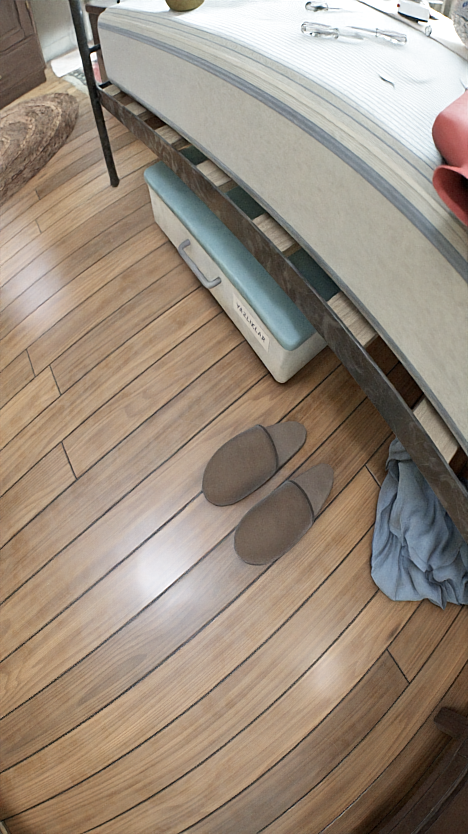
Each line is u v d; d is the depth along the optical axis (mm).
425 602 627
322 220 415
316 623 624
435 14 751
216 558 672
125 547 676
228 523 696
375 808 469
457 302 294
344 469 734
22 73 1438
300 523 638
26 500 703
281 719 558
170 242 967
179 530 690
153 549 676
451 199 230
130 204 1038
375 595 640
